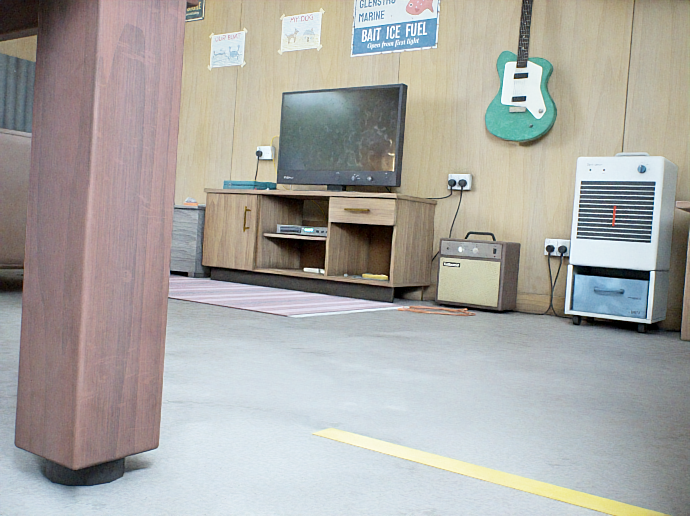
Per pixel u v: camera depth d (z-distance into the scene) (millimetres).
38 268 813
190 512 759
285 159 3961
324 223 4079
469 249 3340
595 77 3284
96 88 760
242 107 4529
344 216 3523
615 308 3115
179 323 2207
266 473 897
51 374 795
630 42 3200
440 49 3739
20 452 912
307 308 2854
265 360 1679
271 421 1144
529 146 3457
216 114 4659
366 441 1065
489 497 867
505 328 2686
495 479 932
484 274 3293
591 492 911
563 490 907
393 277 3387
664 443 1177
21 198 2561
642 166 2806
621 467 1027
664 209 2845
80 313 768
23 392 826
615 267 2878
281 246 4029
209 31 4707
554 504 858
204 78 4727
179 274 4384
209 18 4709
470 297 3331
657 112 3130
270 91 4399
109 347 795
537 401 1434
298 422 1150
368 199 3445
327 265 3602
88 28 767
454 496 862
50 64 806
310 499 820
